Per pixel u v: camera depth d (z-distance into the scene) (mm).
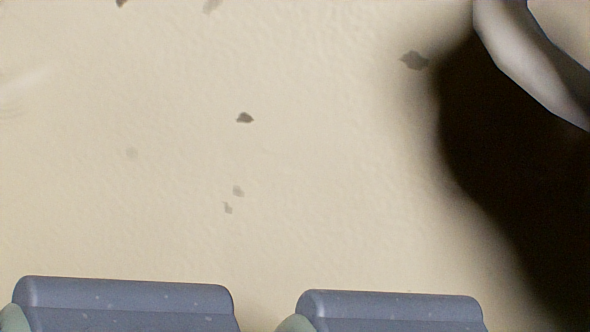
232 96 229
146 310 120
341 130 227
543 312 234
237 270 245
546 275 230
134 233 247
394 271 237
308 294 130
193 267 247
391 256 236
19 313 116
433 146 224
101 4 227
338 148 229
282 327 132
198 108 232
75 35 231
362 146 228
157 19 226
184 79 230
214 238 243
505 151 222
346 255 238
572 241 226
